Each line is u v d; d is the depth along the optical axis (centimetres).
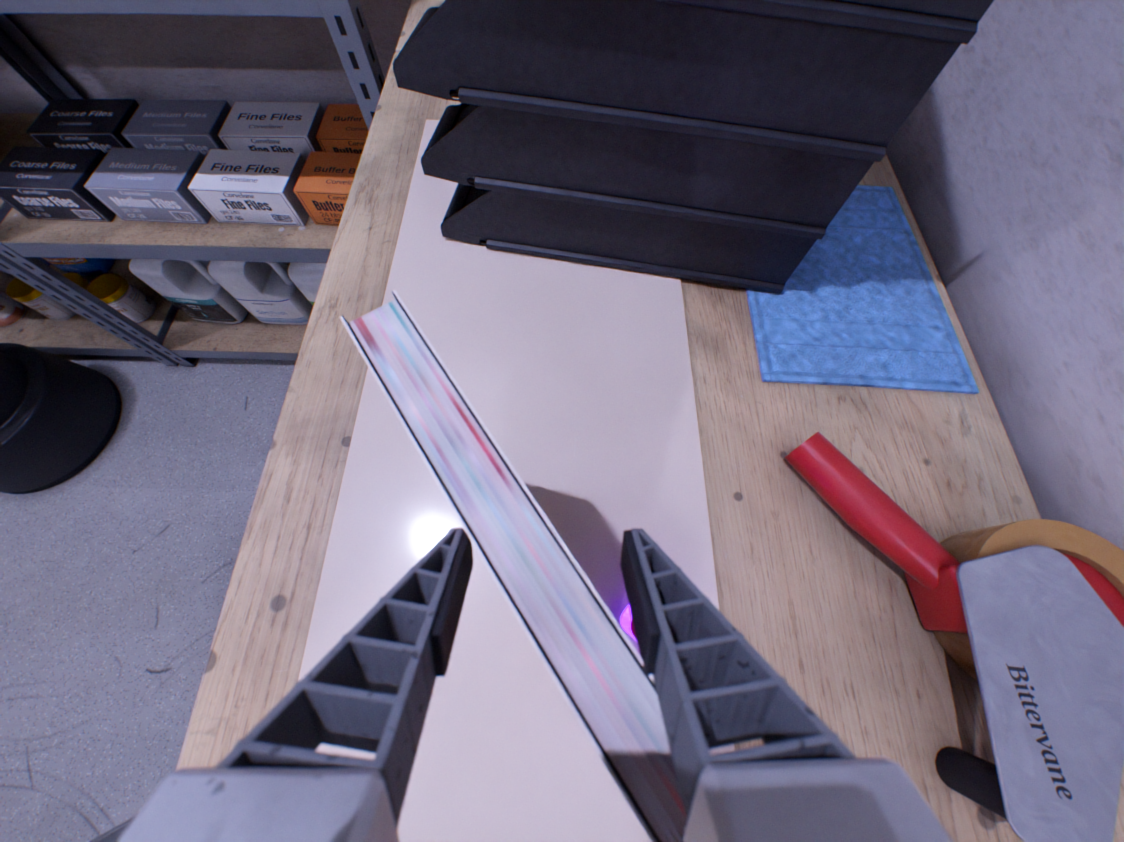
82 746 94.7
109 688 99.5
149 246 85.9
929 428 34.4
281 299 118.3
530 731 25.2
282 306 120.9
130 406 128.3
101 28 87.5
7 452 104.2
